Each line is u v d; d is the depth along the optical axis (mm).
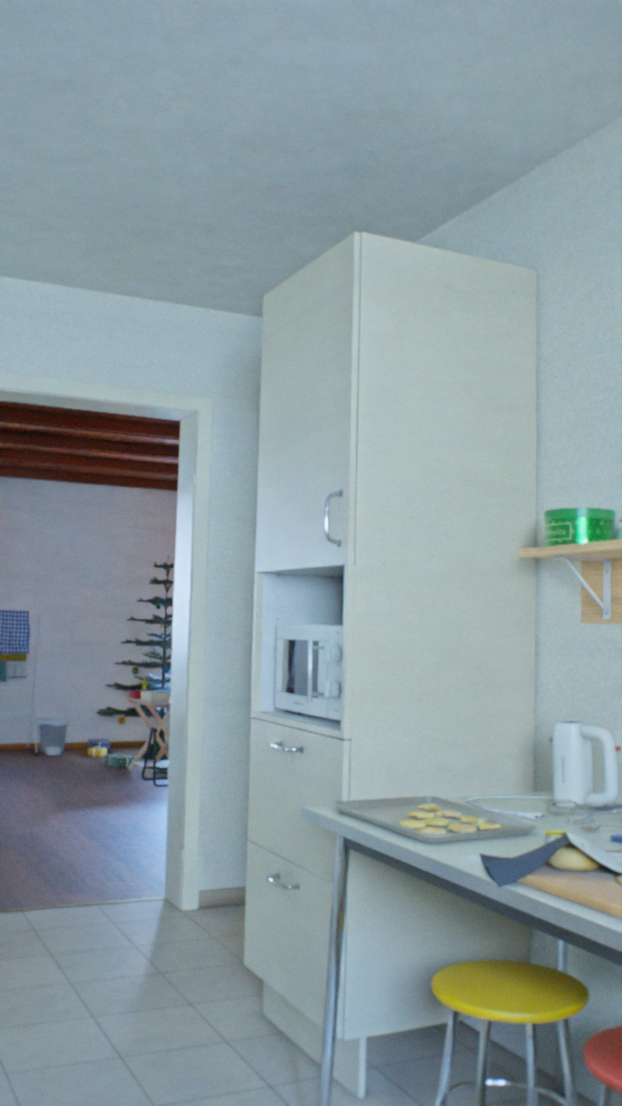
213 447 4269
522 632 2743
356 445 2570
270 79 2452
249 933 2945
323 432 2701
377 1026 2478
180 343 4237
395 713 2559
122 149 2842
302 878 2653
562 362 2740
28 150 2856
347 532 2543
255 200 3175
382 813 2192
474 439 2719
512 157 2828
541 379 2818
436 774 2598
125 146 2823
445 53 2315
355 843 2159
